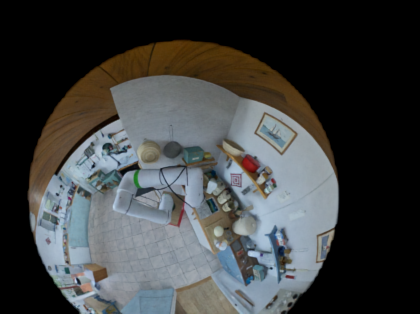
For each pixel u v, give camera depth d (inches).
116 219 61.70
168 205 26.71
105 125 28.48
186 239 57.31
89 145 28.28
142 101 7.37
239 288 15.71
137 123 11.61
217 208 34.03
